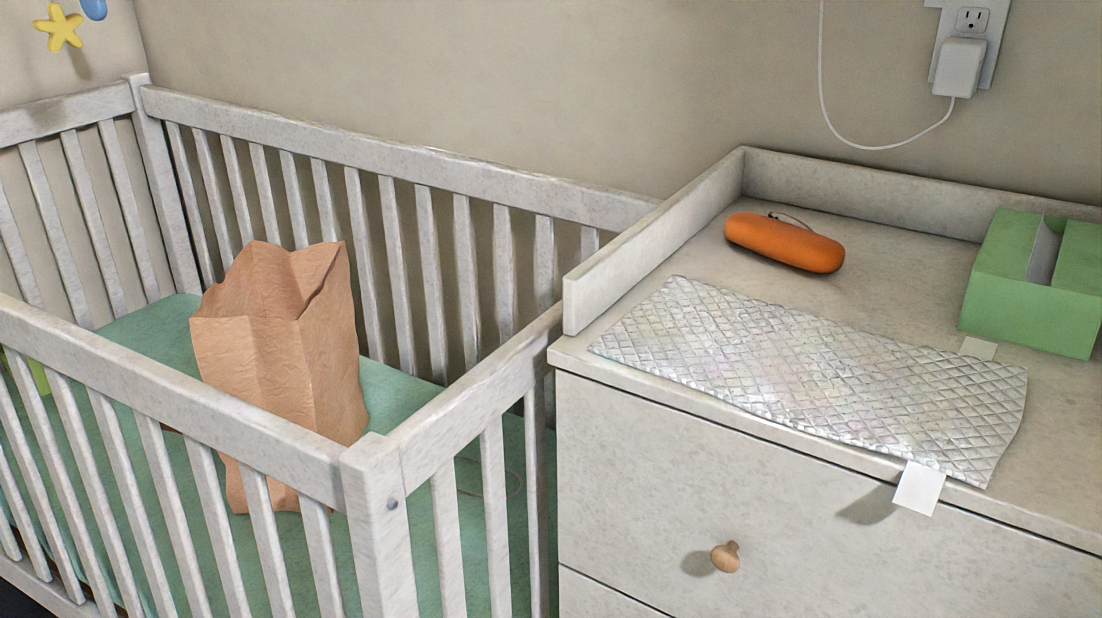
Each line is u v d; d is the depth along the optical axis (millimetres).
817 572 836
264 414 852
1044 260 943
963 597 759
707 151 1295
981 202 1083
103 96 1835
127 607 1262
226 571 1028
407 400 1640
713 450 843
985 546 727
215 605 1239
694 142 1301
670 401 846
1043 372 858
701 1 1206
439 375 1747
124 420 1605
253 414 853
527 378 956
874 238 1126
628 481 925
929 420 784
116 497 1424
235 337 1242
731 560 853
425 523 1360
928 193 1112
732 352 885
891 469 744
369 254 1817
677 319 943
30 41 1745
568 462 964
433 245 1606
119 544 1196
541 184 1395
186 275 2106
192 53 1857
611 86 1338
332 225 1741
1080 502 701
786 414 795
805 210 1208
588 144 1405
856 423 782
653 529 935
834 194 1179
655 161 1350
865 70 1127
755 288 1015
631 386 865
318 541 878
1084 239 953
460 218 1533
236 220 2025
